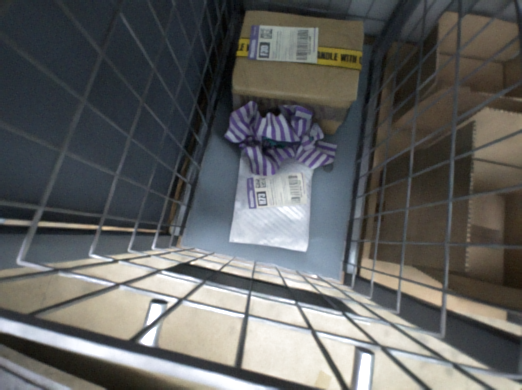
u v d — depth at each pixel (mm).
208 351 626
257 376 83
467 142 319
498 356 185
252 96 432
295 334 631
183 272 262
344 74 417
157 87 395
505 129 336
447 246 224
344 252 489
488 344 195
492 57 217
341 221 503
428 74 464
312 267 486
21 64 190
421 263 359
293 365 617
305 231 487
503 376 141
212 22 574
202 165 531
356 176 529
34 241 197
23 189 212
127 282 164
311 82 414
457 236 301
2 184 195
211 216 509
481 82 573
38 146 218
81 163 271
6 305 655
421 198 394
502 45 490
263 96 427
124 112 326
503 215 540
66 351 630
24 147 206
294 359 619
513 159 393
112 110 302
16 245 183
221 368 83
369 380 140
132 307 650
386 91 614
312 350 623
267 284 286
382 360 616
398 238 435
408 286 520
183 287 659
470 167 304
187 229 504
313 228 501
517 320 483
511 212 526
